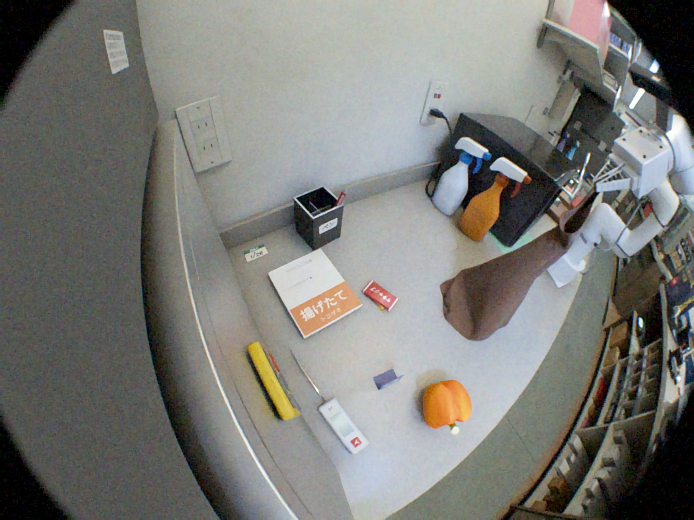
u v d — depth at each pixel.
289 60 0.280
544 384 1.031
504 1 0.253
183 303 0.103
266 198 0.482
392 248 0.548
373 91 0.400
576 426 0.747
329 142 0.455
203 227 0.245
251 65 0.258
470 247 0.574
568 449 0.664
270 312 0.436
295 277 0.467
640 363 0.543
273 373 0.170
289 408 0.154
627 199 2.434
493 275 0.372
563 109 0.766
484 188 0.565
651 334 0.679
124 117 0.096
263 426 0.104
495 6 0.269
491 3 0.261
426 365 0.397
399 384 0.375
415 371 0.390
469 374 0.386
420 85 0.432
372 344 0.416
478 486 0.716
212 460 0.064
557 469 0.594
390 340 0.422
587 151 1.097
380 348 0.413
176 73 0.205
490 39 0.365
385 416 0.342
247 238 0.519
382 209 0.622
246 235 0.510
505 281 0.345
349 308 0.438
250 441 0.074
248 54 0.241
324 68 0.318
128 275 0.075
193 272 0.125
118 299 0.061
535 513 0.410
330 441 0.313
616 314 1.344
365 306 0.459
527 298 0.494
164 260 0.116
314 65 0.305
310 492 0.092
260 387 0.159
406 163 0.638
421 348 0.416
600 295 1.474
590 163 1.117
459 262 0.541
